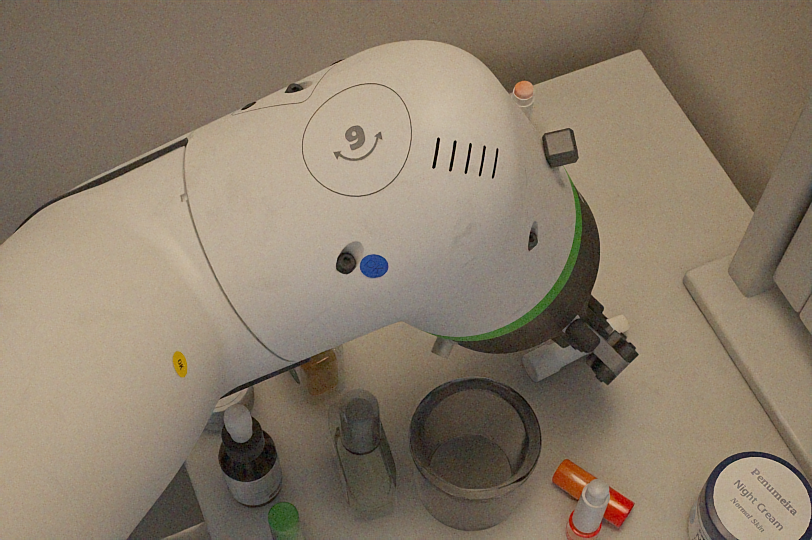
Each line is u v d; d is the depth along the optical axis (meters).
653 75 0.894
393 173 0.425
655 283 0.803
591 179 0.846
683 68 0.898
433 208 0.426
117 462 0.367
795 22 0.745
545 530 0.716
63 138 0.776
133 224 0.451
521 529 0.717
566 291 0.551
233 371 0.471
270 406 0.757
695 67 0.881
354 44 0.817
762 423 0.752
